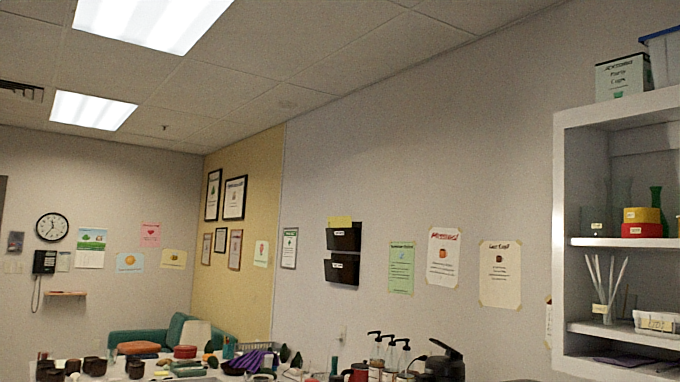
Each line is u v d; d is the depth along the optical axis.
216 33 2.474
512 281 2.048
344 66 2.818
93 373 2.756
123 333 5.181
